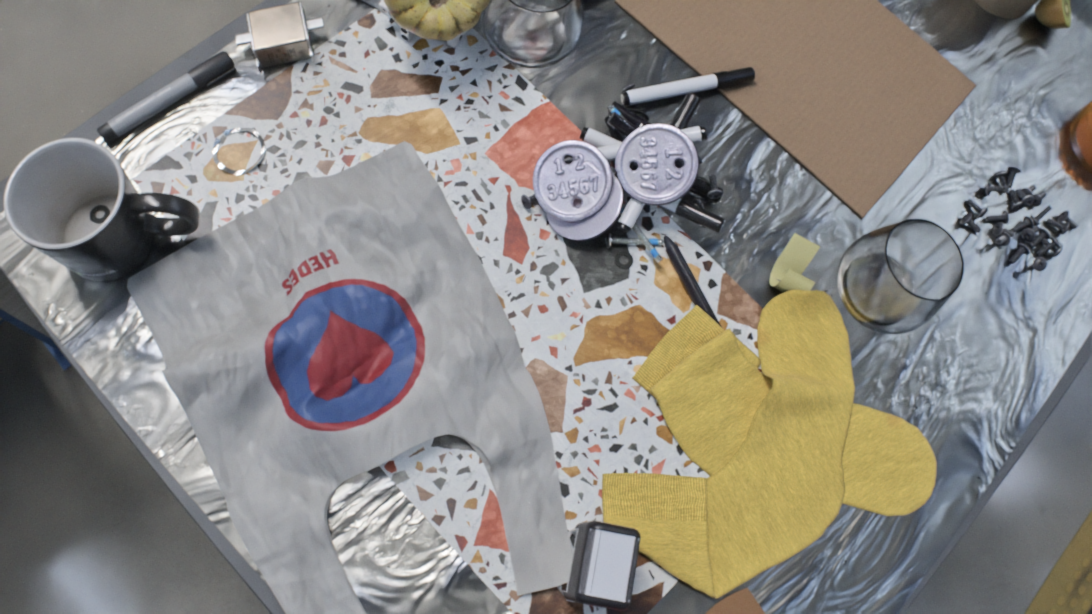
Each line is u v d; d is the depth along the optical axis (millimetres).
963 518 673
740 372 681
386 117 731
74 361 632
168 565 1358
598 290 700
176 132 704
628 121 724
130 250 631
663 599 625
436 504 628
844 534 657
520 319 684
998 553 1529
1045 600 1504
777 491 659
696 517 643
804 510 658
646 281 708
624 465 655
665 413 663
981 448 695
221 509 609
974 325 733
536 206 719
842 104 791
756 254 730
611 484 646
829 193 759
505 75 759
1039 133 815
